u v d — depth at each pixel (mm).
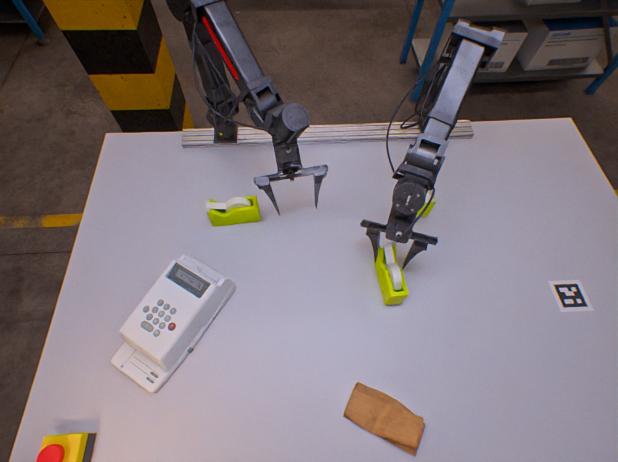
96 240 893
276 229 916
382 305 822
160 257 872
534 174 1017
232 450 679
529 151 1059
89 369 746
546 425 709
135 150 1038
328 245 896
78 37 1454
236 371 747
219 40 689
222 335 783
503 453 684
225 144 1044
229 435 691
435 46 2081
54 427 694
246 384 735
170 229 911
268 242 897
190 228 914
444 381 744
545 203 968
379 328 796
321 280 849
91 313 803
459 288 845
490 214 949
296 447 683
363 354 768
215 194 967
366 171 1014
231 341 777
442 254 888
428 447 687
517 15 1958
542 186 996
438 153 671
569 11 1969
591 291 847
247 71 717
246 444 684
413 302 826
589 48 2251
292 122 701
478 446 689
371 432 692
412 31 2417
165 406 714
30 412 706
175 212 937
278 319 802
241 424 700
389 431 675
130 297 822
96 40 1468
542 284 854
